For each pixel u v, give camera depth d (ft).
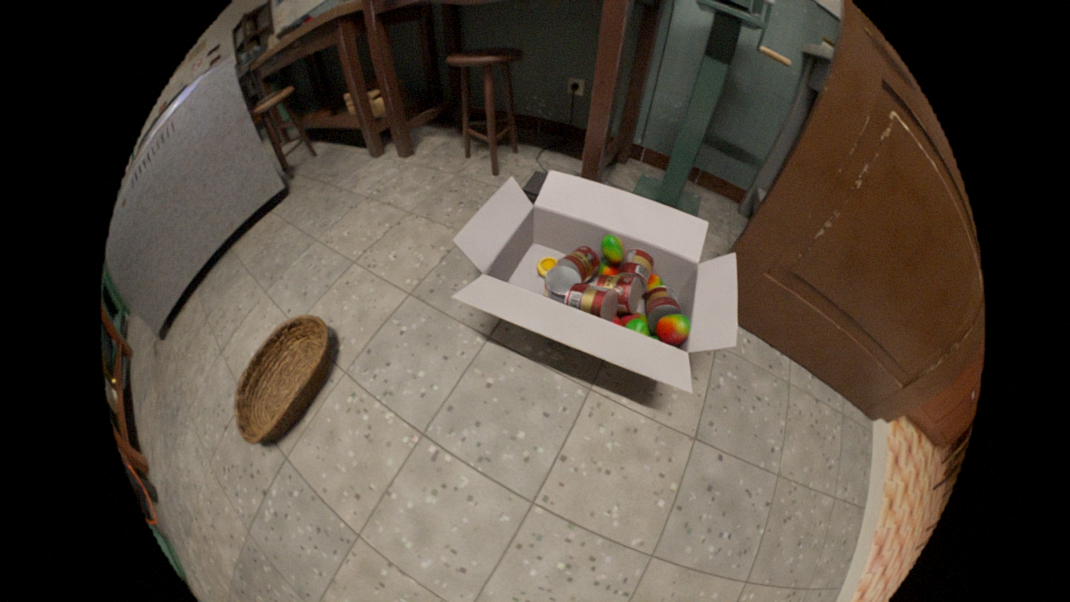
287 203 3.625
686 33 2.343
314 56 4.266
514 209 2.467
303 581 1.236
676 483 1.888
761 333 2.508
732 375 2.364
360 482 1.780
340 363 2.273
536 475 1.918
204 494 1.311
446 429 2.057
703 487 1.861
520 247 2.756
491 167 3.715
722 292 1.968
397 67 4.462
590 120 2.479
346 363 2.278
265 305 2.557
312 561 1.362
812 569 1.301
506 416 2.137
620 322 2.340
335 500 1.674
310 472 1.752
